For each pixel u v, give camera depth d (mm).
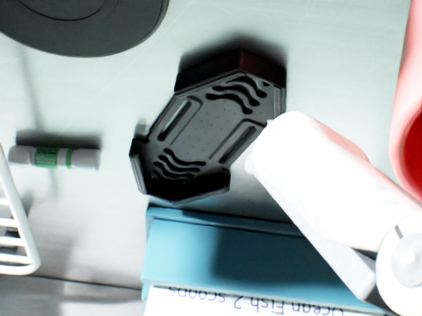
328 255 87
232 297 429
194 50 333
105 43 322
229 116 363
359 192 88
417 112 202
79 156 396
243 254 431
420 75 202
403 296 74
